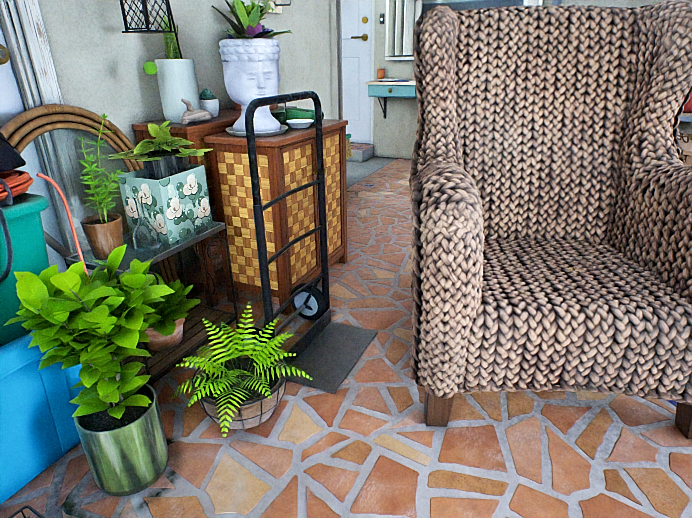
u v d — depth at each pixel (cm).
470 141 149.0
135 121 166.6
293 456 115.2
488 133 148.6
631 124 140.5
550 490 105.4
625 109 144.5
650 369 108.6
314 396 135.2
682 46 125.2
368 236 253.7
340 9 292.0
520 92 146.9
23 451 105.2
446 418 122.0
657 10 133.6
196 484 107.9
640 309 107.0
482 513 100.1
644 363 107.8
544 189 148.8
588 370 110.0
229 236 174.9
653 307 107.8
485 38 145.3
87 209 145.1
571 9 143.4
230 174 163.6
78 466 113.0
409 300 187.2
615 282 119.1
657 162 131.4
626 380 109.9
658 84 131.6
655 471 109.6
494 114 148.7
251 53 147.3
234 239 174.8
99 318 82.7
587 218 149.0
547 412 128.0
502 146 148.9
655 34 133.9
